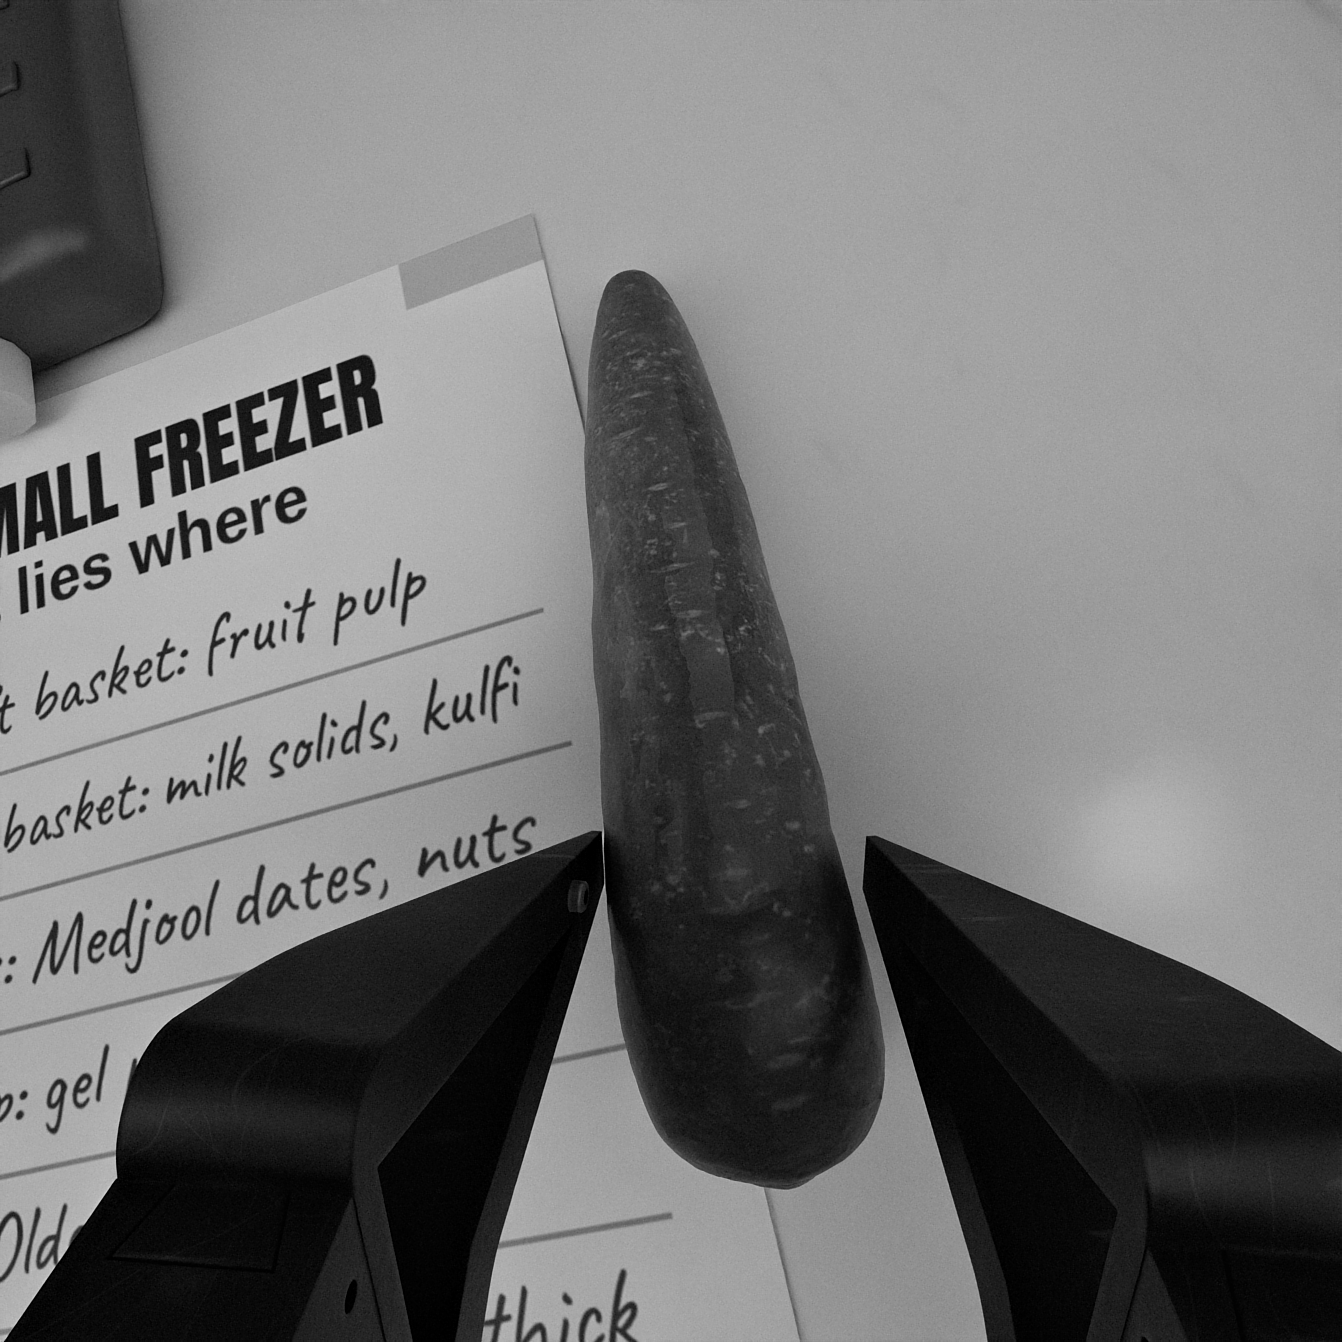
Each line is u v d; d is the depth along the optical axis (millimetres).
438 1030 82
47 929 192
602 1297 152
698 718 132
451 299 201
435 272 203
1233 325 162
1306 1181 60
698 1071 118
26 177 193
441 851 175
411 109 216
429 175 211
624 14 208
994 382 170
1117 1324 66
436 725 181
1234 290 163
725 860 124
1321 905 141
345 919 177
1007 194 177
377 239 211
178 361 216
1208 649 152
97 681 202
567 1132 159
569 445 187
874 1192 148
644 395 154
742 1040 117
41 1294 61
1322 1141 61
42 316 203
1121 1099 64
